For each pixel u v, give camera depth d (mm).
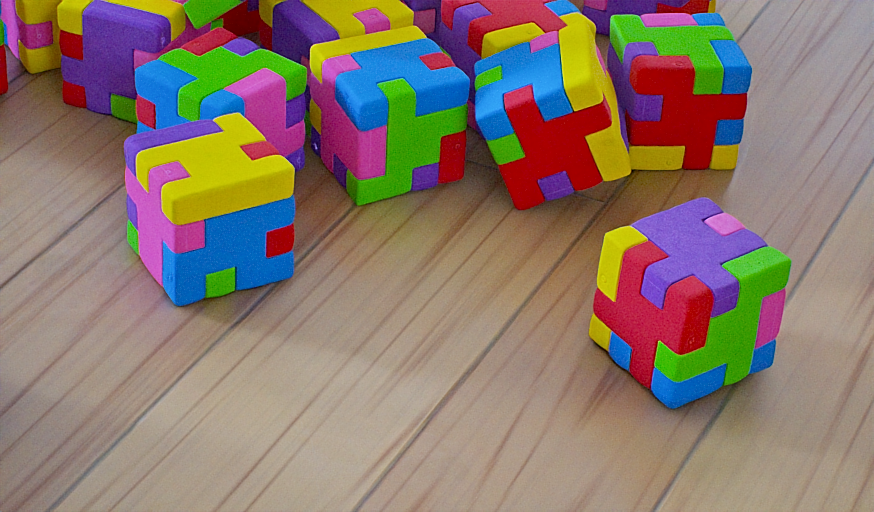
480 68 554
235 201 497
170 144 508
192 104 528
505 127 534
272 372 489
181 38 571
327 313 509
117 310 506
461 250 534
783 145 585
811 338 511
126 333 498
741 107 562
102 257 524
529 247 537
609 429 478
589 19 628
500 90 539
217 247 502
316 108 558
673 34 568
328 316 508
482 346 501
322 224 541
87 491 452
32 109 580
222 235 501
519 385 490
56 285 513
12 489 451
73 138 569
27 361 488
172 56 543
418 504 454
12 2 591
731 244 484
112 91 573
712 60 557
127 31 560
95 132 572
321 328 504
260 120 536
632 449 473
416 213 547
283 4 571
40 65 595
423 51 553
